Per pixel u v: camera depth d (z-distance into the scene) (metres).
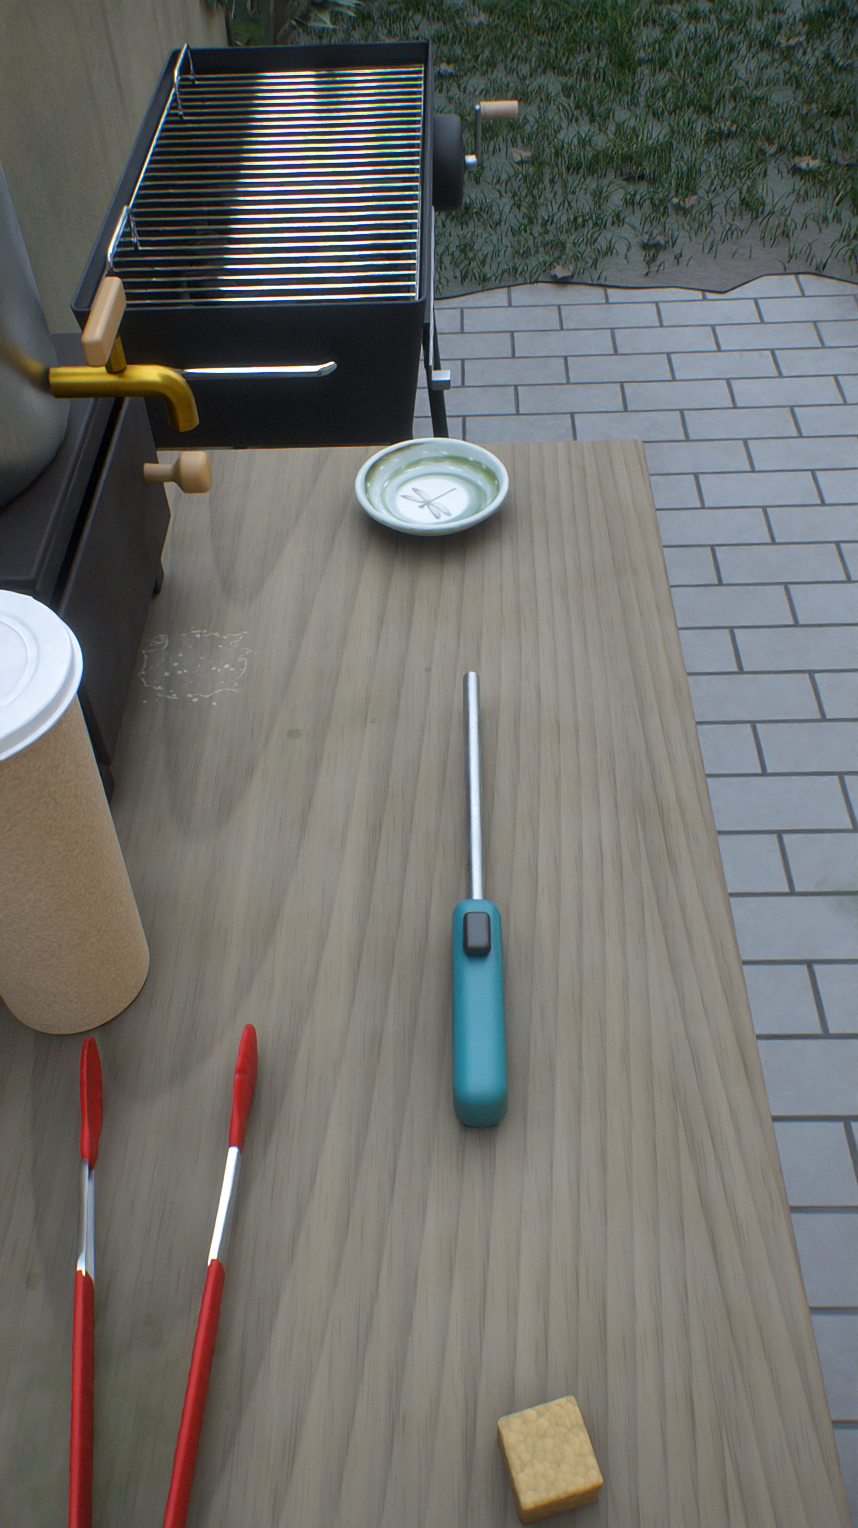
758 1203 0.487
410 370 1.095
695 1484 0.424
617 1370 0.449
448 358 2.450
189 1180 0.501
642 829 0.614
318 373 1.043
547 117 3.151
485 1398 0.444
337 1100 0.522
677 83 3.289
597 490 0.803
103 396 0.558
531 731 0.662
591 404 2.322
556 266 2.679
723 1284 0.467
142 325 1.057
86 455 0.590
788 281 2.604
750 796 1.670
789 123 3.086
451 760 0.649
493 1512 0.421
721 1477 0.425
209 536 0.785
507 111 1.393
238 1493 0.427
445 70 3.419
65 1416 0.445
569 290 2.614
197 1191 0.498
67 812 0.455
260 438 1.156
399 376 1.099
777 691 1.801
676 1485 0.424
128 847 0.618
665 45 3.430
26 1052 0.543
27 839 0.447
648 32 3.587
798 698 1.790
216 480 0.825
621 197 2.890
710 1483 0.424
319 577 0.754
